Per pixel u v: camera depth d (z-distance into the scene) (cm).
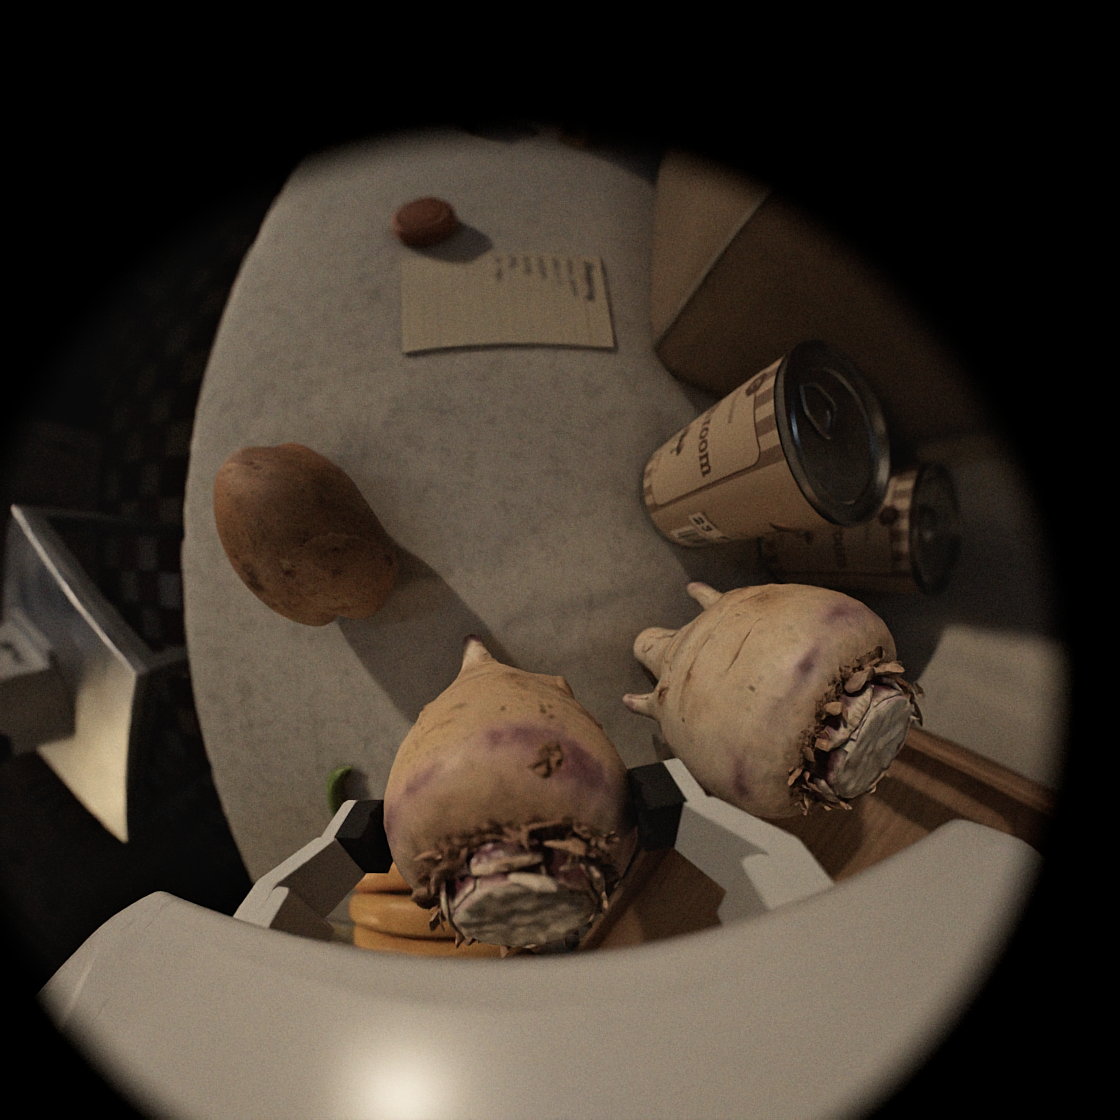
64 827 59.2
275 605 12.2
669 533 16.2
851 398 5.6
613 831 6.5
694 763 9.5
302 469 9.9
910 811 8.9
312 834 23.8
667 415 14.5
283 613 12.5
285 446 10.9
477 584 17.7
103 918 67.2
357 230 8.3
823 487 6.9
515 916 5.9
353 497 11.8
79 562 62.0
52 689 17.1
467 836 6.0
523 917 5.9
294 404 12.9
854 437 6.2
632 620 19.0
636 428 14.9
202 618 16.9
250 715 19.6
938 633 10.1
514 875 5.3
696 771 9.5
